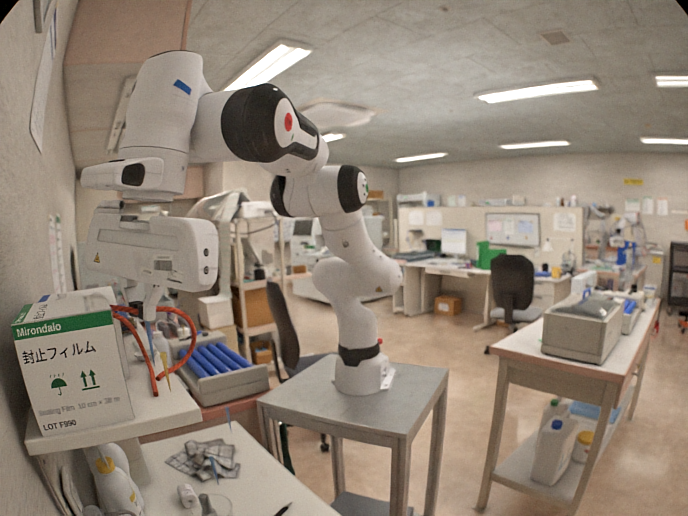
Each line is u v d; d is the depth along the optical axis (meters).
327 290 1.075
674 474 1.237
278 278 3.244
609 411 1.016
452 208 5.243
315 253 5.702
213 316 2.946
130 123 0.350
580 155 5.804
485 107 3.705
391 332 4.467
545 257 4.215
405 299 5.094
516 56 2.244
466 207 5.053
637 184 4.992
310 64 2.579
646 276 4.635
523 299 3.132
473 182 7.830
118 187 0.321
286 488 0.709
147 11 0.921
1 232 0.320
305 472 1.906
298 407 1.008
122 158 0.349
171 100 0.351
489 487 1.466
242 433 0.932
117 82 1.075
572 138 4.742
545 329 1.219
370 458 2.030
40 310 0.305
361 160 7.953
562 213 3.953
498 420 1.402
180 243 0.365
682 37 1.184
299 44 2.159
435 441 1.254
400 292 5.317
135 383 0.425
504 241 4.641
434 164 8.583
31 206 0.543
